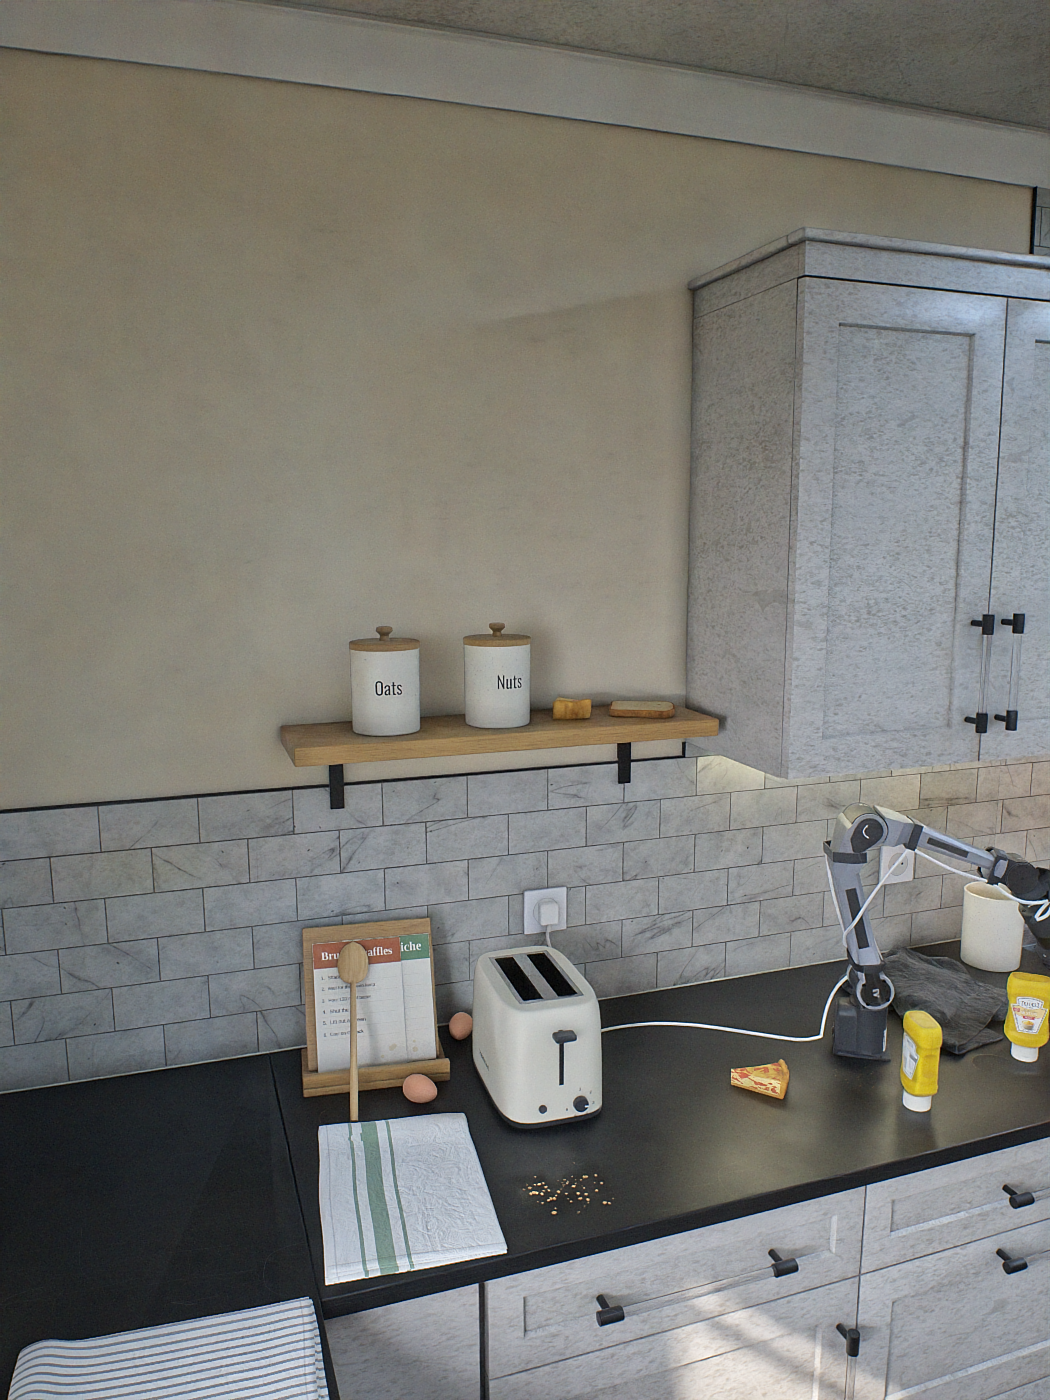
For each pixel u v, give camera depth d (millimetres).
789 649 1617
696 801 1989
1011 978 1731
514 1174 1438
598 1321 1317
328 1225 1318
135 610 1611
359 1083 1655
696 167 1806
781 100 1786
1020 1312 1644
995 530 1705
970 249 1592
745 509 1715
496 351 1738
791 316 1558
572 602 1852
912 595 1677
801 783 2063
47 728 1594
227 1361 1097
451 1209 1353
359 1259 1255
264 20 1498
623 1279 1371
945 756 1740
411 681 1621
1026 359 1675
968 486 1673
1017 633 1701
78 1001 1663
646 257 1801
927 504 1660
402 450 1711
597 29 1577
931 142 1923
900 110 1854
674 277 1824
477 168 1682
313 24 1517
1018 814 2268
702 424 1834
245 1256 1270
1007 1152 1567
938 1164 1490
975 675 1736
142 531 1597
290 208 1597
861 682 1669
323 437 1666
